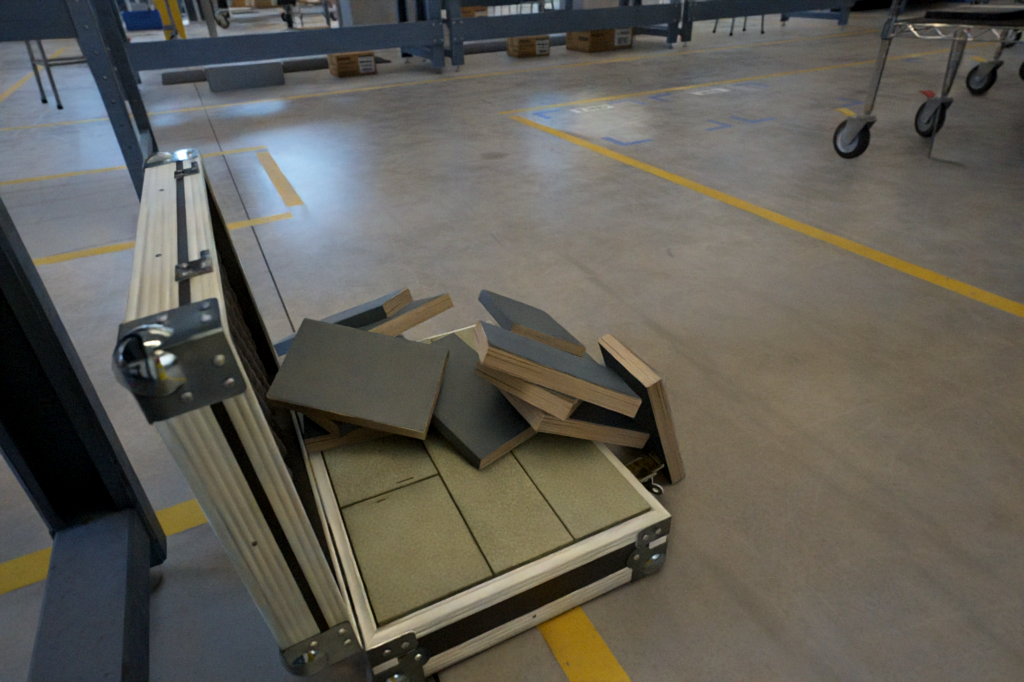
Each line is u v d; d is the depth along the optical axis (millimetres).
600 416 716
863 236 1418
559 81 3394
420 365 700
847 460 795
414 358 704
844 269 1274
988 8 1682
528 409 656
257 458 376
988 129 2199
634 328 1099
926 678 555
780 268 1288
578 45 4490
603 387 644
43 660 466
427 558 574
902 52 3911
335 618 473
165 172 610
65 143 2506
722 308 1150
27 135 2655
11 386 541
